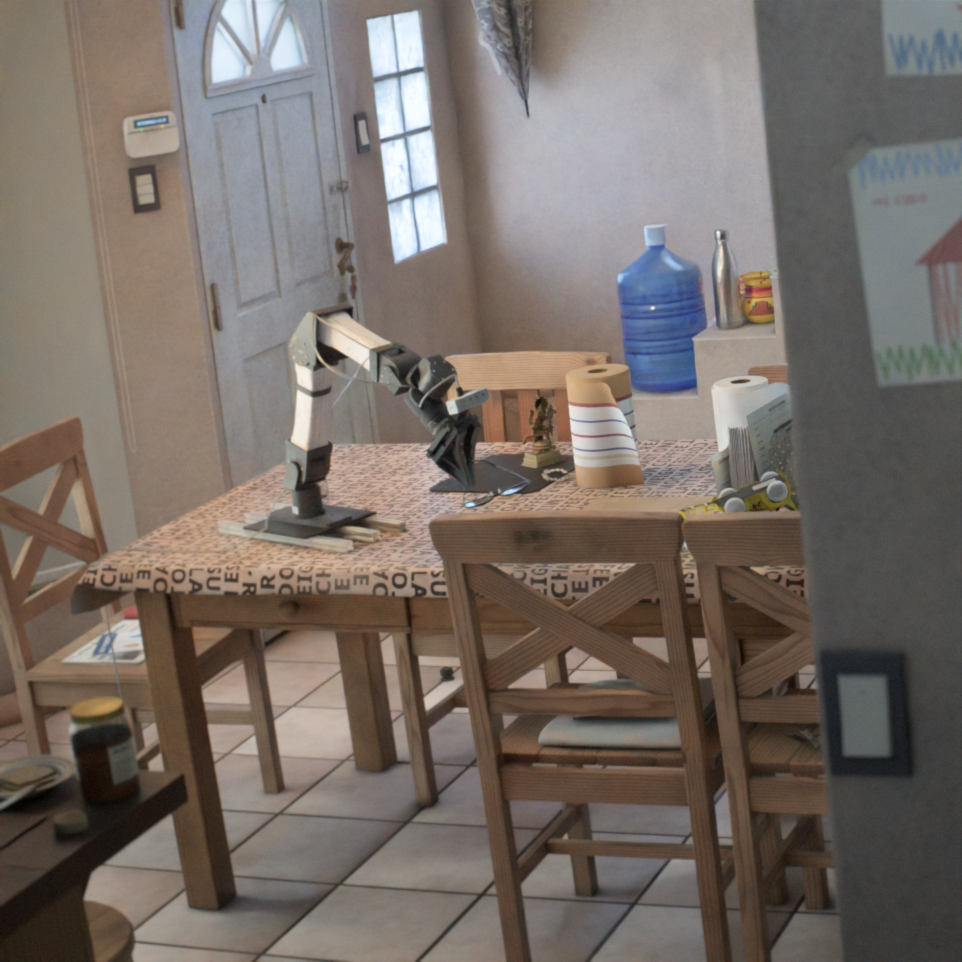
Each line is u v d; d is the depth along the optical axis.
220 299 6.171
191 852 4.531
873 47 1.932
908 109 1.934
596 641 3.954
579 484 4.703
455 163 7.648
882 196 1.954
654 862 4.635
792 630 4.052
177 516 6.068
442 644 4.943
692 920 4.342
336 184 6.834
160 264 5.984
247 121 6.343
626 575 3.903
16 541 5.743
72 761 2.824
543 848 4.282
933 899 2.069
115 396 5.889
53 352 5.771
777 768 3.943
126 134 5.875
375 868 4.711
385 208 7.144
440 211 7.550
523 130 7.603
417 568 4.183
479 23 7.576
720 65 7.359
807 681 5.661
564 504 4.564
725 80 7.364
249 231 6.335
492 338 7.784
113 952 2.879
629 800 4.020
